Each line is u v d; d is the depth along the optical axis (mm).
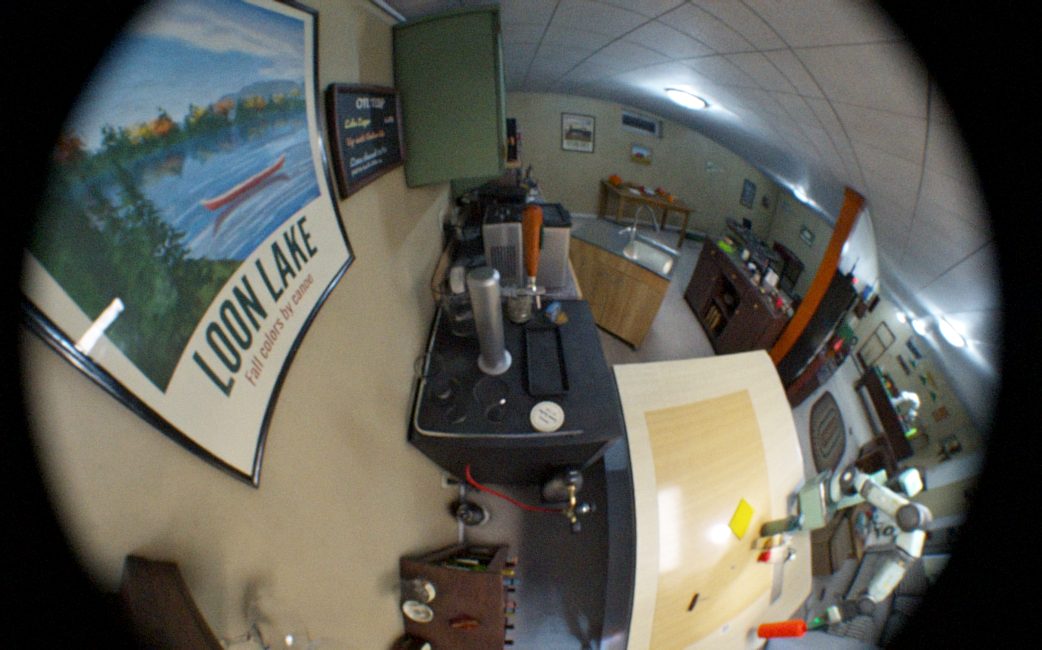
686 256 3095
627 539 819
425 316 948
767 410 710
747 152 1379
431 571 396
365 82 263
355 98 253
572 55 686
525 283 1057
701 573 294
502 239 902
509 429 696
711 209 3272
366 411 491
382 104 365
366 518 364
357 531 310
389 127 450
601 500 1189
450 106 493
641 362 1872
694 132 2189
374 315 563
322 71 119
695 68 302
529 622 577
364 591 200
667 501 593
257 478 125
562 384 788
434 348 909
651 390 926
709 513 491
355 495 361
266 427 178
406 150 592
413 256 813
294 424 253
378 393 559
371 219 510
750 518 364
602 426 682
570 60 788
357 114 292
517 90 2119
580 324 966
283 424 226
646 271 1433
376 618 155
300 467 235
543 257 961
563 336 928
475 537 1065
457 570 409
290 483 196
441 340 935
